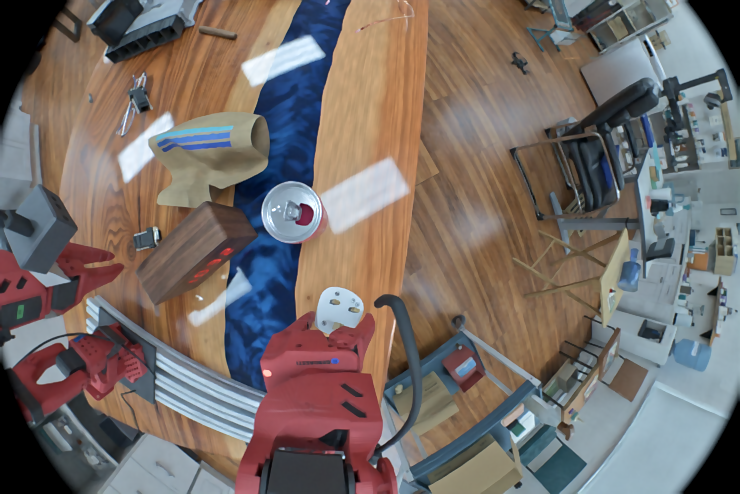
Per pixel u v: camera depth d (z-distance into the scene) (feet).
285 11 0.802
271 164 0.885
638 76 3.031
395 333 3.751
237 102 0.815
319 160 0.934
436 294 3.882
